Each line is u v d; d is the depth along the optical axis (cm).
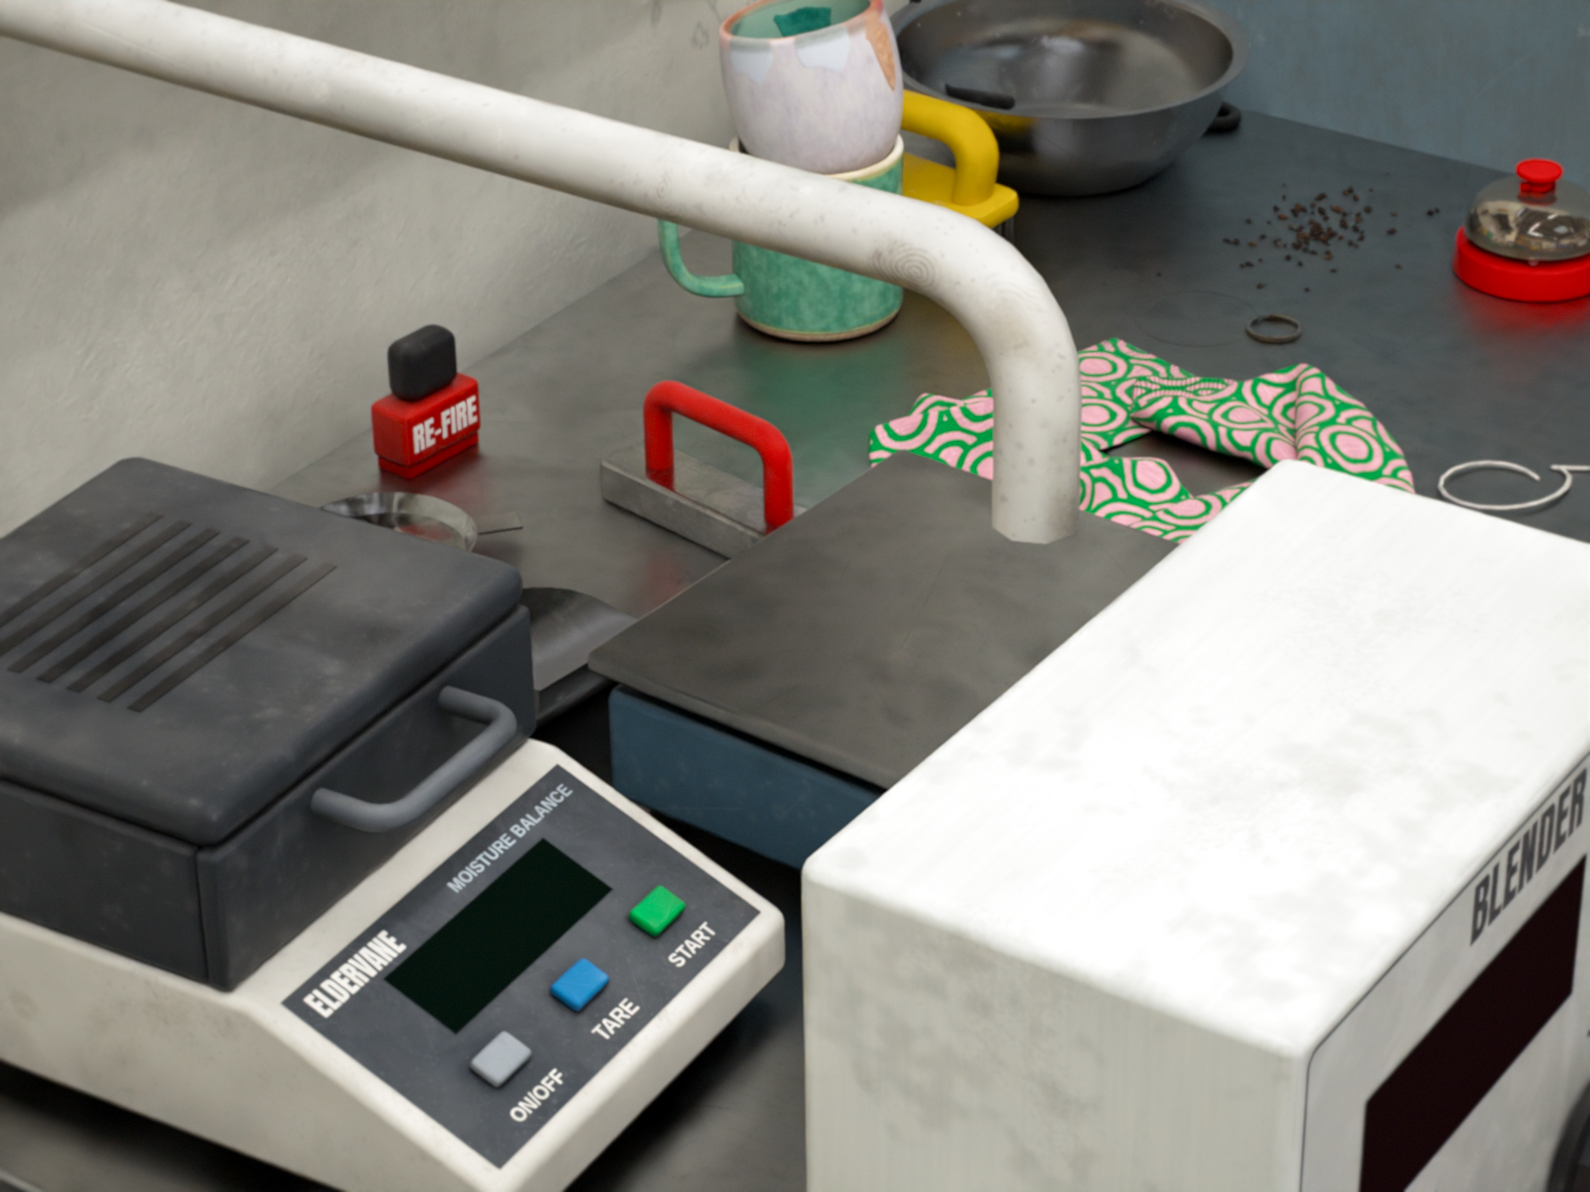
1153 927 73.2
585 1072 141.0
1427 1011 75.2
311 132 189.1
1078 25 227.7
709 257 210.8
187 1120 142.7
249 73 93.6
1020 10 227.4
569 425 194.1
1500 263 205.0
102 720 139.6
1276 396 193.5
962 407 189.9
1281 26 229.6
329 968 140.4
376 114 91.7
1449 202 215.6
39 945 142.5
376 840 144.4
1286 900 73.9
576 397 196.8
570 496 187.8
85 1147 144.8
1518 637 82.1
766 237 86.5
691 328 203.4
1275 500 87.4
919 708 154.7
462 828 147.7
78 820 138.1
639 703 159.2
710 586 163.3
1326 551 85.4
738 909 149.5
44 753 138.0
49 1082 148.2
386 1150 137.6
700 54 215.7
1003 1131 75.2
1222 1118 71.7
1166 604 83.5
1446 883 74.5
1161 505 185.5
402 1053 138.7
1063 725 79.4
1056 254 210.5
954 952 73.9
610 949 145.7
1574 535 183.0
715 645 159.2
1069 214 214.9
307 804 139.6
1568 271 204.1
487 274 204.5
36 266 175.4
